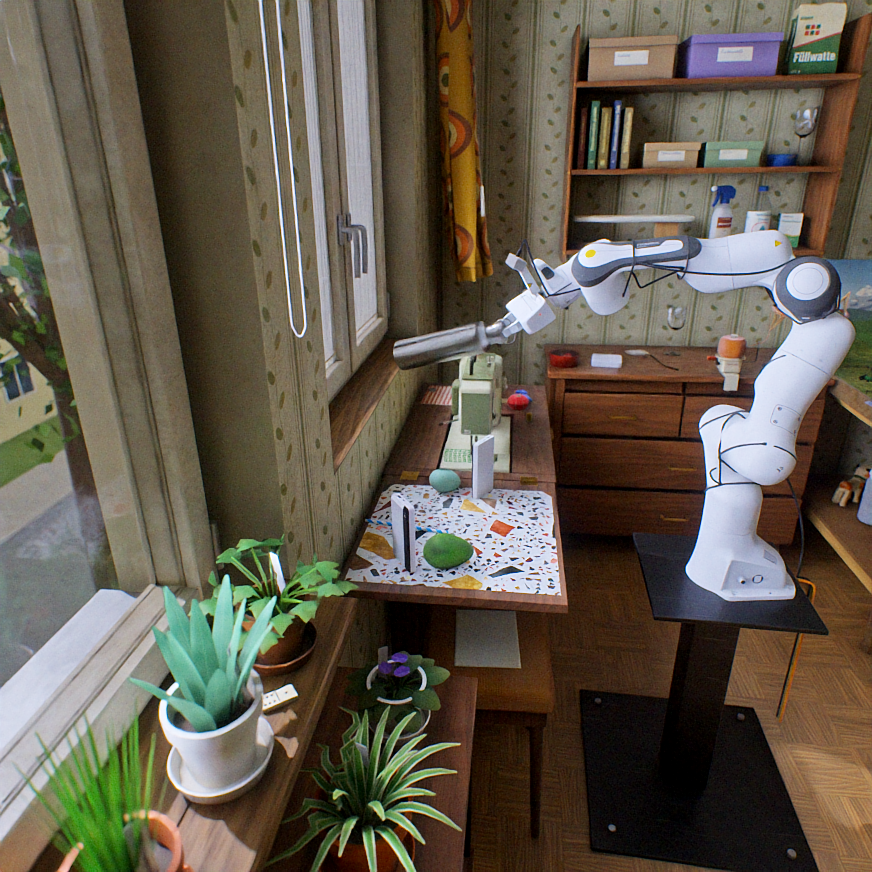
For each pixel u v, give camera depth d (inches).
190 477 34.42
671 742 63.60
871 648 82.10
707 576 55.35
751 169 86.94
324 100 56.03
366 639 62.45
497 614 62.84
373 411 61.70
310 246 41.03
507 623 61.56
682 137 94.83
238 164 30.60
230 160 30.58
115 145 27.32
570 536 110.19
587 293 55.32
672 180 97.17
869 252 97.37
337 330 63.86
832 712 73.84
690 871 57.30
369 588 47.67
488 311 108.40
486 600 46.32
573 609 91.81
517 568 49.79
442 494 61.43
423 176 87.97
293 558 40.03
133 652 31.09
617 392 107.74
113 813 20.69
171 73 29.45
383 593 47.29
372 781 33.28
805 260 46.35
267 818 26.86
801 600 53.89
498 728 72.31
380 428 65.33
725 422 52.11
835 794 64.17
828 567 100.68
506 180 100.23
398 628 73.19
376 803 29.81
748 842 59.21
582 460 97.66
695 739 62.31
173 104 29.95
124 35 27.31
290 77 36.38
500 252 104.48
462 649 58.28
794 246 93.67
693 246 50.54
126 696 29.29
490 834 60.74
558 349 98.16
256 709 27.42
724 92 91.98
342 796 32.76
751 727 71.41
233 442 36.44
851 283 99.16
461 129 86.75
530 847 59.52
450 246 95.71
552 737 71.07
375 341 79.22
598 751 68.70
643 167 90.52
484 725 72.73
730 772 66.11
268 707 32.08
